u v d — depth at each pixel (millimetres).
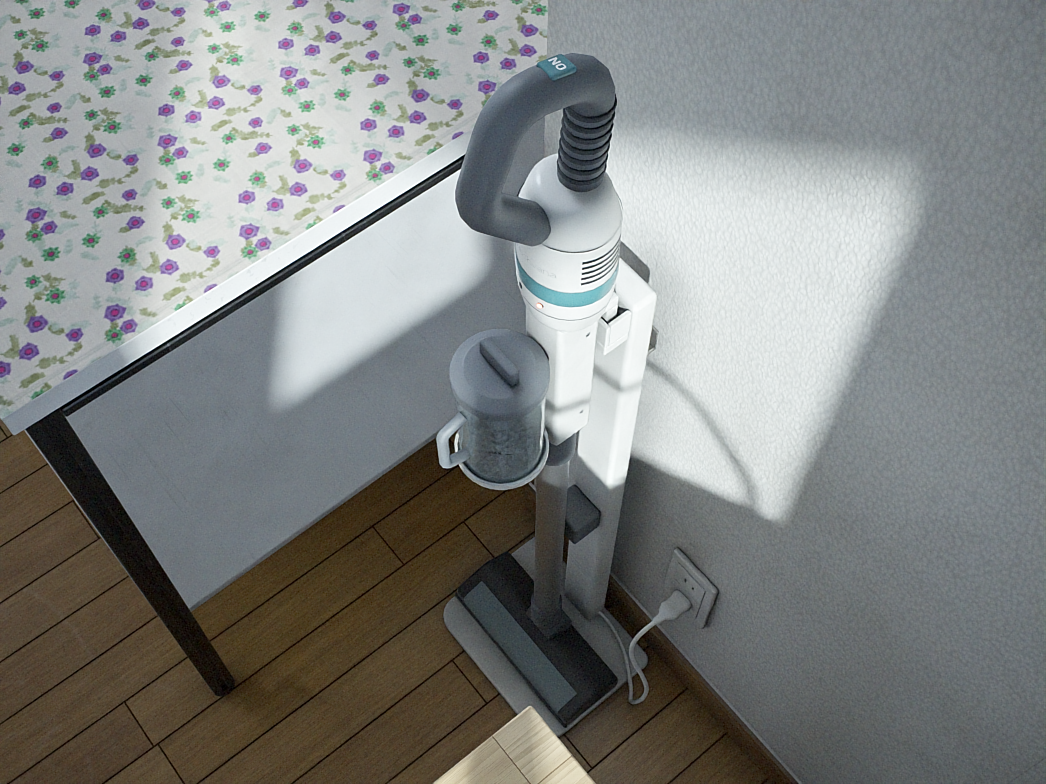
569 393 1085
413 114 1119
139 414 1617
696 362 1131
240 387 1638
